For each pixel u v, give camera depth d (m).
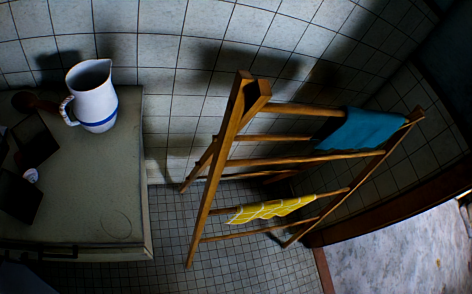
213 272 1.073
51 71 0.451
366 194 0.938
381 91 0.850
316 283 1.186
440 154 0.600
